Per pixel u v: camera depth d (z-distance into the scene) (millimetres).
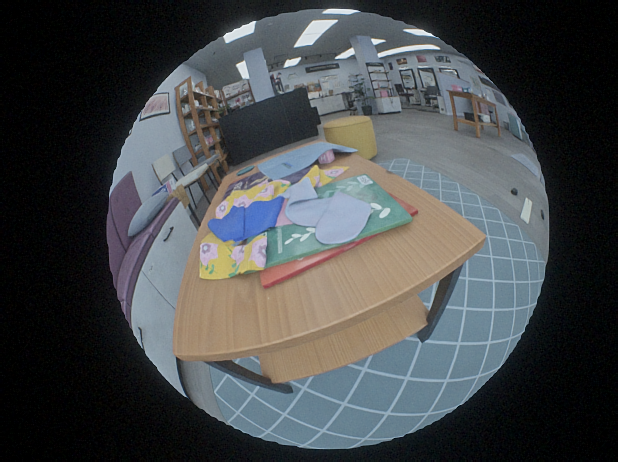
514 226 696
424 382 376
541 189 770
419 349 480
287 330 208
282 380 378
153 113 1004
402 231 296
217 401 369
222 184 802
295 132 3401
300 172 556
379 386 417
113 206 479
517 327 305
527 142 2170
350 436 257
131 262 475
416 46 3635
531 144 1725
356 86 4470
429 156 1649
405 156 1739
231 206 459
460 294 579
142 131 875
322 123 5224
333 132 1604
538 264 419
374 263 261
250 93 4068
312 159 594
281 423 327
